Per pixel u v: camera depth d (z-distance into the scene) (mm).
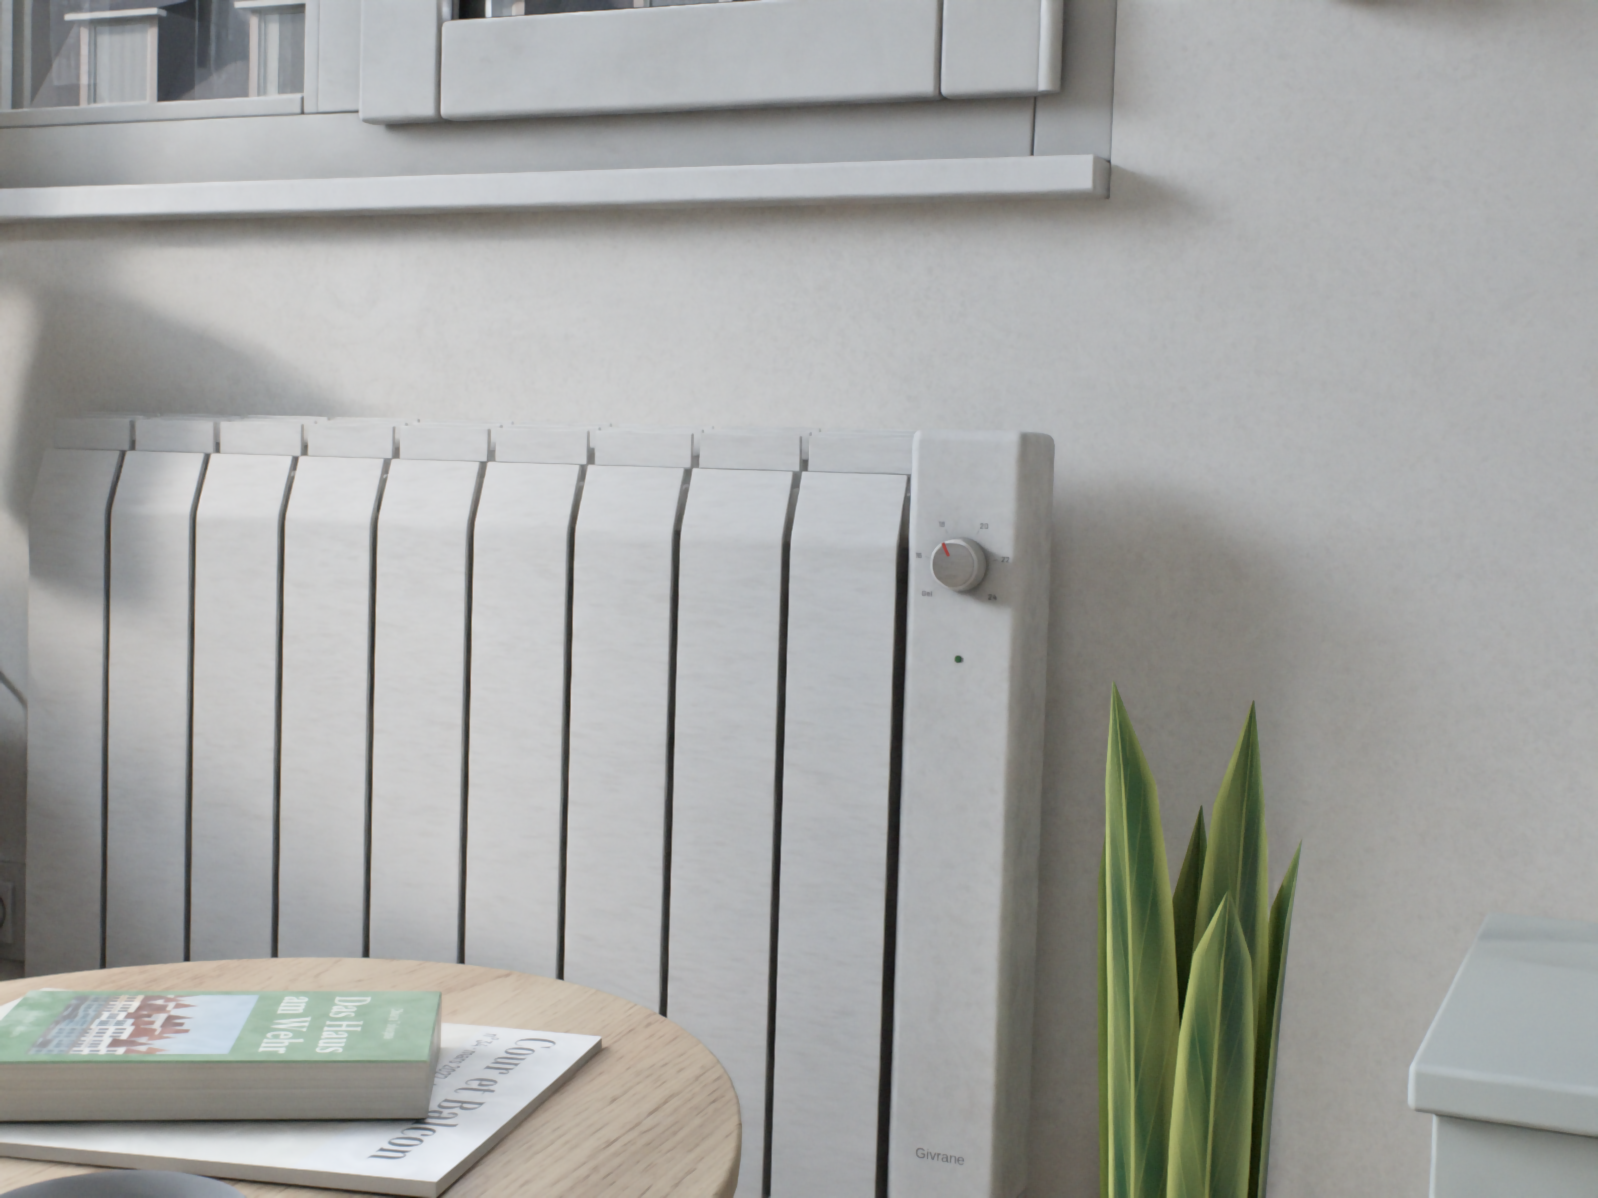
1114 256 1377
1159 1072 1175
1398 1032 1325
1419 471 1306
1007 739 1317
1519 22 1272
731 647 1387
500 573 1454
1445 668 1305
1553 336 1272
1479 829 1301
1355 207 1315
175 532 1564
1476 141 1285
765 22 1449
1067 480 1396
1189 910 1187
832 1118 1372
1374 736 1324
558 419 1547
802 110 1464
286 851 1536
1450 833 1308
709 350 1496
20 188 1705
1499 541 1289
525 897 1457
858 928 1359
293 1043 843
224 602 1549
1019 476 1307
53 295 1730
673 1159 808
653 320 1512
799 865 1374
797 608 1367
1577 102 1261
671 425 1462
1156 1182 1181
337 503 1511
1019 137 1403
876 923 1354
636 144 1516
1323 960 1342
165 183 1685
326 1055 828
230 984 1053
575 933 1442
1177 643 1371
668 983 1416
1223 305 1350
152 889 1586
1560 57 1264
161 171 1686
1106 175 1371
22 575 1755
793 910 1377
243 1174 768
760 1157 1394
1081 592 1395
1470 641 1298
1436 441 1301
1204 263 1354
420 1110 826
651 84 1485
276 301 1642
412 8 1561
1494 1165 919
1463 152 1288
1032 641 1336
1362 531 1321
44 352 1736
